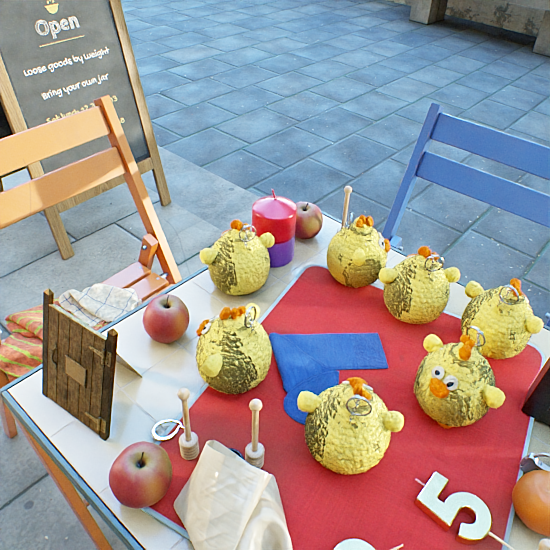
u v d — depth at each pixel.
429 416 0.629
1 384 0.957
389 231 1.223
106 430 0.579
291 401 0.631
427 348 0.618
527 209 1.068
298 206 0.877
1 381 0.957
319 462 0.574
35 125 1.739
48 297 0.567
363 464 0.528
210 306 0.762
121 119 1.993
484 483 0.564
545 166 1.040
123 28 1.899
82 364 0.567
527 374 0.687
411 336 0.731
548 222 1.050
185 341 0.707
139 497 0.491
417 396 0.613
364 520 0.526
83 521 1.097
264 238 0.760
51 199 1.013
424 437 0.606
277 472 0.563
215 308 0.760
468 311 0.693
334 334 0.723
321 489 0.550
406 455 0.586
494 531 0.523
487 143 1.094
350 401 0.519
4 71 1.612
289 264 0.847
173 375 0.662
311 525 0.520
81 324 0.549
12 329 1.024
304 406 0.546
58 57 1.743
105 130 1.084
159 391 0.641
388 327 0.742
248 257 0.732
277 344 0.689
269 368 0.674
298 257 0.862
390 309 0.735
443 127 1.138
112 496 0.536
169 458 0.532
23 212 0.975
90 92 1.866
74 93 1.820
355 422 0.515
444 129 1.137
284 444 0.590
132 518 0.519
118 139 1.096
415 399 0.647
